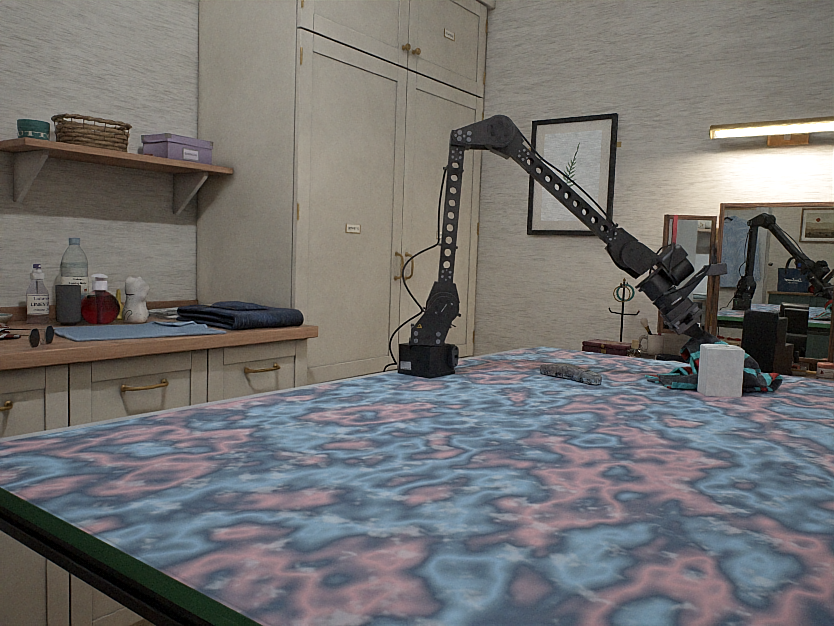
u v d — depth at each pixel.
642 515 0.733
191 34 2.652
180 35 2.615
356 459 0.896
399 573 0.581
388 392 1.335
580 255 3.131
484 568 0.596
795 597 0.563
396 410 1.184
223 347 2.093
